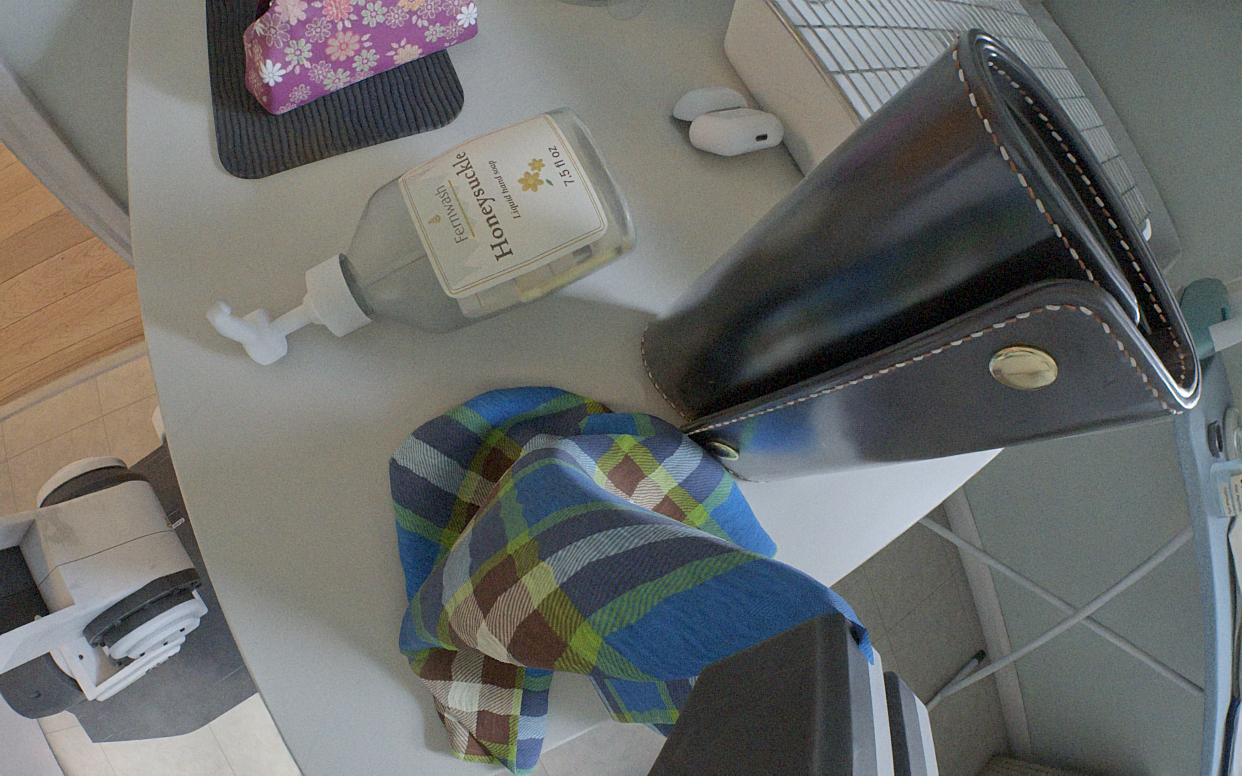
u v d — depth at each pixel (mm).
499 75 272
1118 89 653
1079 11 647
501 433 224
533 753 198
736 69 315
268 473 199
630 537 107
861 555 265
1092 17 630
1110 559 940
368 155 241
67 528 337
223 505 191
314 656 188
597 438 210
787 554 253
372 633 197
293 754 175
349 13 202
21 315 853
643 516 124
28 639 253
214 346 203
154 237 203
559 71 283
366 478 210
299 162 228
